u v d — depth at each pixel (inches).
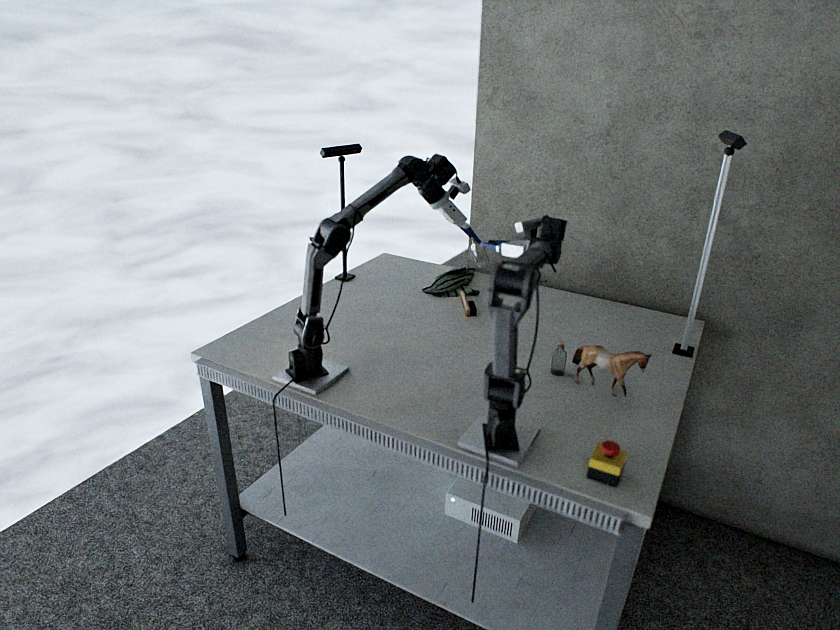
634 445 55.17
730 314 80.31
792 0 64.13
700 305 82.01
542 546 75.63
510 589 69.42
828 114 66.34
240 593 78.76
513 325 47.64
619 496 48.80
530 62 82.01
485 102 87.50
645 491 49.38
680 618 76.21
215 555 84.59
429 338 74.38
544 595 68.67
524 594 68.78
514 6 80.29
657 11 71.68
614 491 49.36
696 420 88.28
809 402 78.84
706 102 72.61
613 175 81.83
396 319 79.21
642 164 79.31
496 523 76.46
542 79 82.03
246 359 68.49
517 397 51.60
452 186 64.86
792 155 69.79
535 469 51.85
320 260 59.46
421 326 77.44
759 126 70.53
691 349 72.09
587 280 89.38
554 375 66.71
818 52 64.67
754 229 74.97
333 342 72.84
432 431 56.67
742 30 67.78
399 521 79.26
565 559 73.69
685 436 90.11
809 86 66.33
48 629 72.10
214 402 71.98
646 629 74.74
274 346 71.54
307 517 79.48
